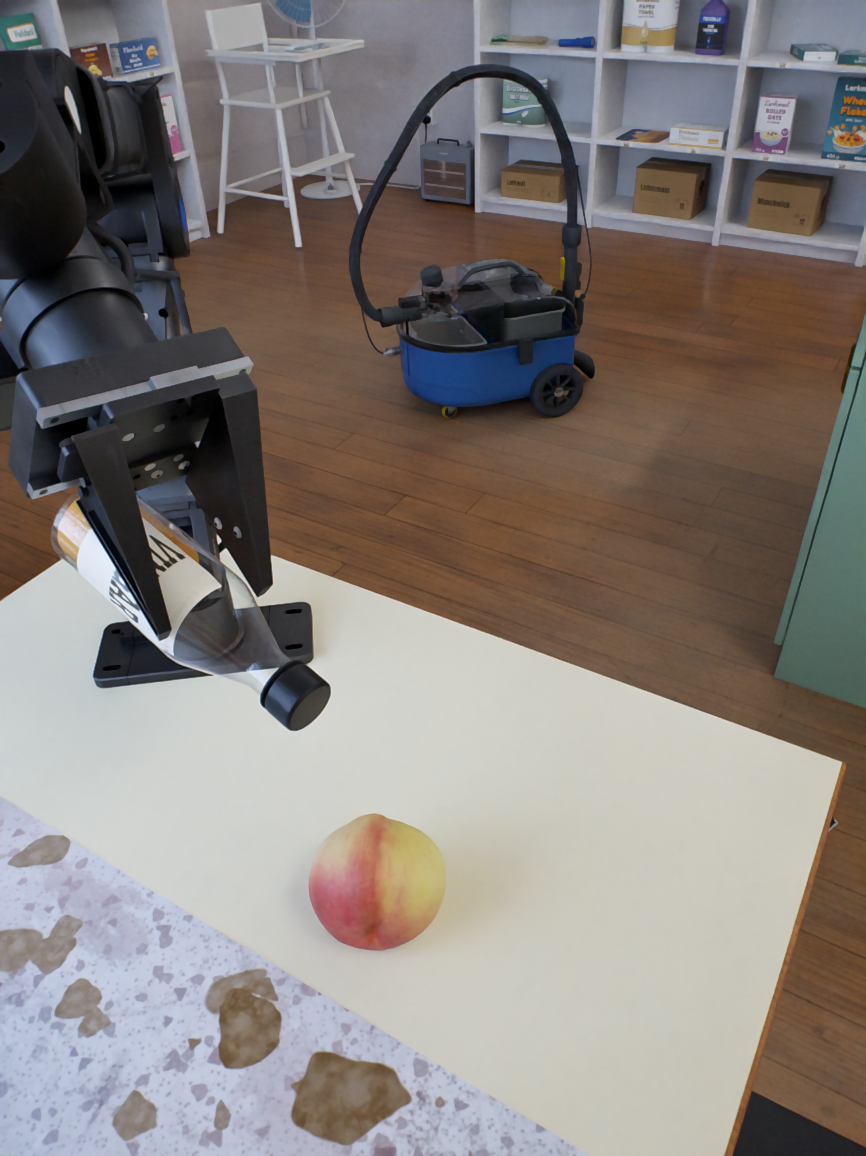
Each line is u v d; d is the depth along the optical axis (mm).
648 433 2554
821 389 2746
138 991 530
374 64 4532
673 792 637
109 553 408
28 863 604
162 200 638
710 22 3450
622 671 1787
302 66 4748
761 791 635
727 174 3670
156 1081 489
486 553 2116
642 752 667
